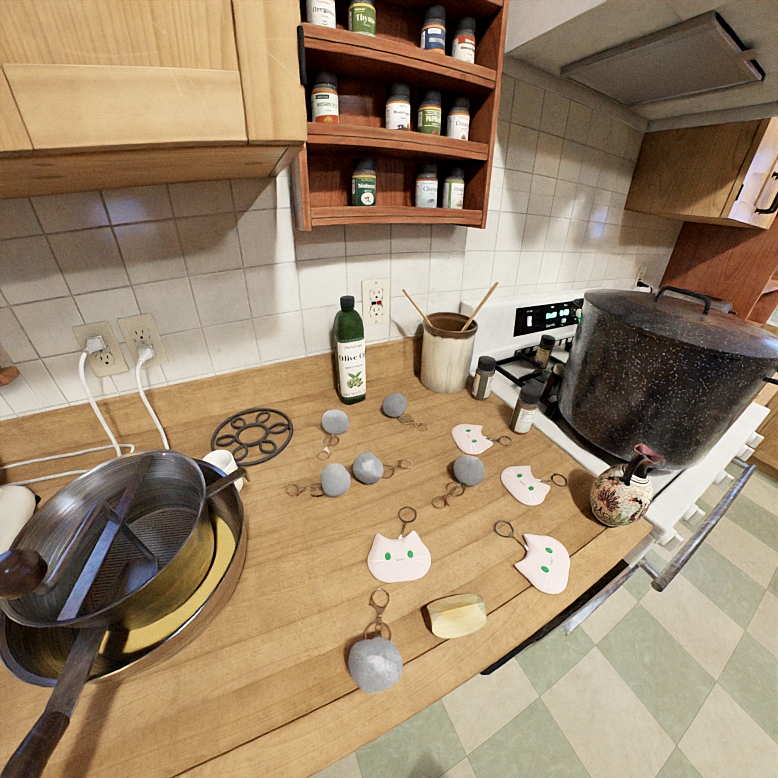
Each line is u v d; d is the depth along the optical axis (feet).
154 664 0.699
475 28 1.408
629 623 3.012
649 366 1.326
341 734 0.744
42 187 0.976
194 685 0.825
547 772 2.038
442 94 1.672
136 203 1.380
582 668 2.688
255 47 0.630
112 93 0.563
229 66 0.644
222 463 1.594
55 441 1.700
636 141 2.580
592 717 2.328
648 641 2.825
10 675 0.773
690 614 3.000
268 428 1.989
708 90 1.651
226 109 0.677
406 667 0.904
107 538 0.789
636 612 3.106
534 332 2.920
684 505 1.392
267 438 1.971
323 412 2.232
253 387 2.180
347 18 1.305
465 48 1.438
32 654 0.658
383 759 2.169
